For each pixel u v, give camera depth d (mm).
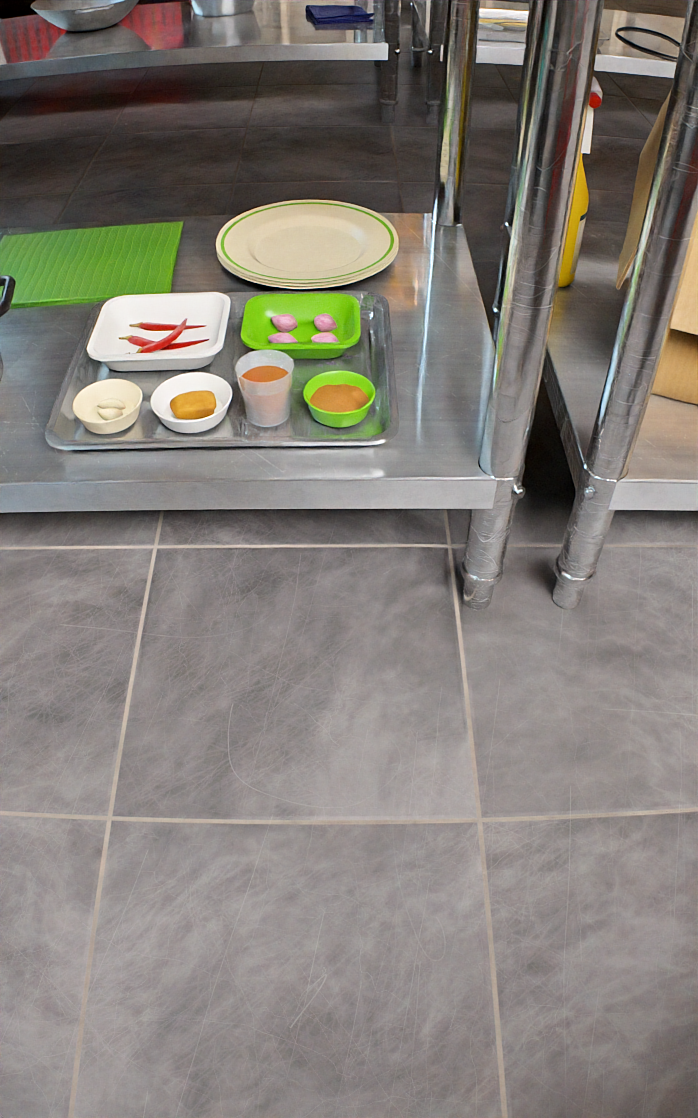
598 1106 591
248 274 965
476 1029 638
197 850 745
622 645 892
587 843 745
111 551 985
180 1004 652
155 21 1950
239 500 792
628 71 1774
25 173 1753
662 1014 638
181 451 798
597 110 2020
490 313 1322
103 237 1085
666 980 657
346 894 718
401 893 718
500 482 773
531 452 1098
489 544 838
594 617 918
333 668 877
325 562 972
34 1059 616
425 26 1868
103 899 712
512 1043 629
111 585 951
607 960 672
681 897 706
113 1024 639
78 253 1057
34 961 672
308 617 920
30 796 777
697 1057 612
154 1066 617
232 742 819
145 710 843
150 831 756
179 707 845
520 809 769
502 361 683
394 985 664
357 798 780
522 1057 621
